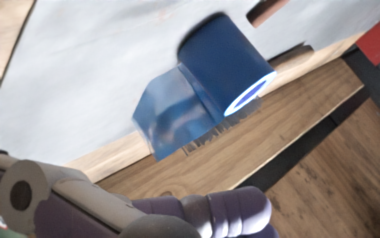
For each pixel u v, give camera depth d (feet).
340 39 2.623
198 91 1.053
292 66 1.837
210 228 0.463
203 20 0.927
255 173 2.190
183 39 0.944
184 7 0.810
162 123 0.990
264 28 1.294
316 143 2.671
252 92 1.033
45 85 0.703
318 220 2.133
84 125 0.979
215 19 0.958
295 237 1.969
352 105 3.281
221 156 1.978
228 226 0.466
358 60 3.907
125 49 0.795
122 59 0.823
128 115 1.134
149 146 1.637
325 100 2.864
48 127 0.852
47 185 0.346
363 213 2.396
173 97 1.032
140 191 1.619
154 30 0.809
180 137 1.000
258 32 1.288
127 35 0.754
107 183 1.557
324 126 2.846
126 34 0.748
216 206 0.465
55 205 0.337
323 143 2.572
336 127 2.859
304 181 2.251
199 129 1.035
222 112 0.994
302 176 2.266
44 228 0.336
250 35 1.259
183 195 1.724
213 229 0.465
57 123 0.866
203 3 0.852
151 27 0.790
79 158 1.183
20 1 0.501
